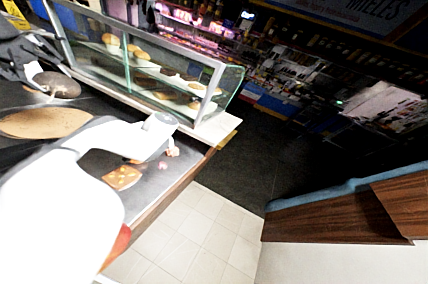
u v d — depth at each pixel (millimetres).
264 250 1145
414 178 626
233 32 4192
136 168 573
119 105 892
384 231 615
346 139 3726
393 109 3744
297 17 2560
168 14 4472
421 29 2177
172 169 622
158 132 327
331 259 722
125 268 868
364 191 810
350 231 721
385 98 4440
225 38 4379
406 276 500
